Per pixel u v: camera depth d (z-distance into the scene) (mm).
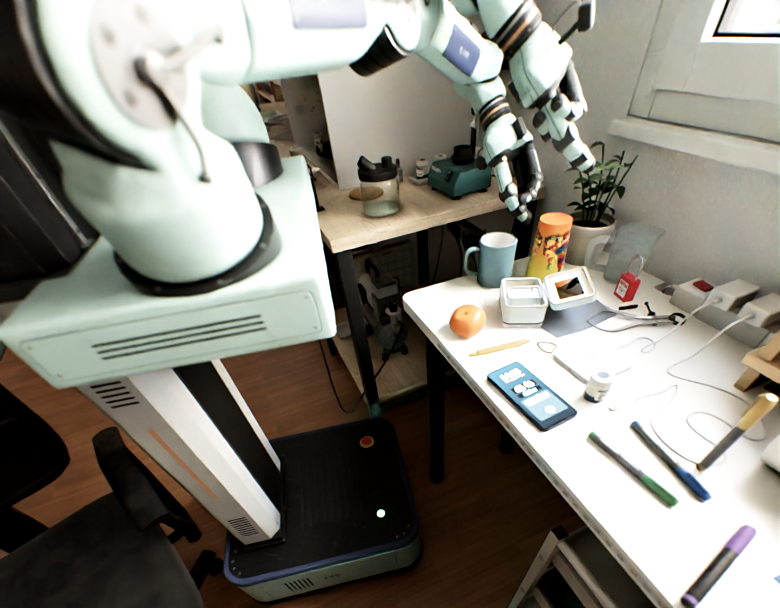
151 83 245
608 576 638
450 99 1034
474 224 1398
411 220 888
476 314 691
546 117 543
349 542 985
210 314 377
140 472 686
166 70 240
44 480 793
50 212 431
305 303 391
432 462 1287
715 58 590
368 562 1005
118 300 370
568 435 545
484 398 629
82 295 383
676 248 763
